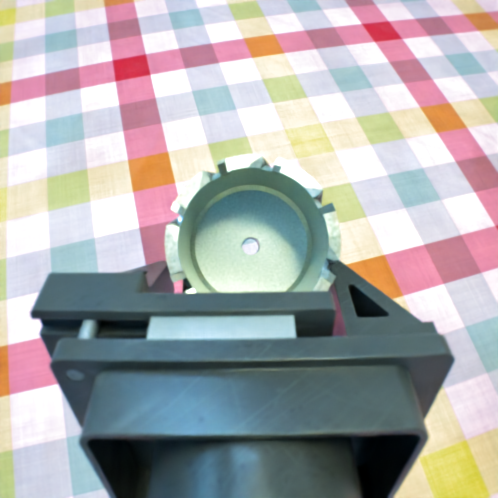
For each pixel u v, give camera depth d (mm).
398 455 115
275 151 438
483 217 406
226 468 93
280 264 200
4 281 363
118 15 553
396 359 108
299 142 445
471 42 544
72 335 128
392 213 405
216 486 91
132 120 457
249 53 515
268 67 503
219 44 523
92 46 520
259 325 120
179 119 458
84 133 447
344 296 161
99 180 417
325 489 93
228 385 106
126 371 109
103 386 106
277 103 473
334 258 160
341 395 104
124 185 415
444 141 453
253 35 533
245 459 94
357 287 165
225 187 191
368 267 377
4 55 512
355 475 106
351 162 434
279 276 200
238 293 126
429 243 390
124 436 96
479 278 373
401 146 447
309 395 104
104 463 111
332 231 160
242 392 105
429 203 412
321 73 500
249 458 94
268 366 109
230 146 441
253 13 558
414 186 421
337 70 504
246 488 89
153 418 99
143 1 570
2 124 453
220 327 119
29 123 454
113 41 525
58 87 482
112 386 106
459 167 435
